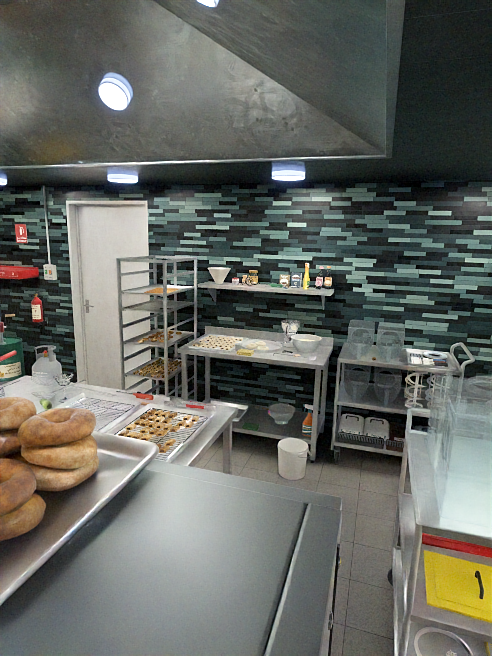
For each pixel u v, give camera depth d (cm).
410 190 342.5
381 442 346.7
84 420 37.3
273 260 388.5
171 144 264.5
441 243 343.3
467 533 139.2
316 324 388.1
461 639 175.9
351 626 205.0
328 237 369.5
